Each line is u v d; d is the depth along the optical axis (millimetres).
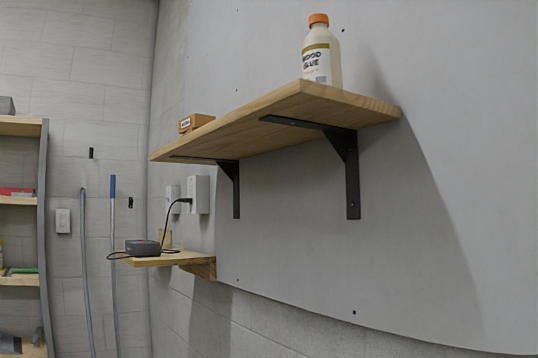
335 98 431
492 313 371
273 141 684
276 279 760
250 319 947
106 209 1735
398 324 493
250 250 854
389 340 567
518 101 360
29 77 1545
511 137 370
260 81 855
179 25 1599
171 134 1565
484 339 373
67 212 1579
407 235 497
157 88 1816
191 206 1057
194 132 652
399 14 517
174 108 1554
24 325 1407
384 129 543
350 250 589
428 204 471
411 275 484
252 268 843
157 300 1667
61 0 1648
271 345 858
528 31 338
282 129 585
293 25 753
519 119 360
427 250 466
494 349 357
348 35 613
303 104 448
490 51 390
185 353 1350
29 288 1457
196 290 1261
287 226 738
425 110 480
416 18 489
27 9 1531
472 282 402
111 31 1816
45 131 1336
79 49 1707
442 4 448
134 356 1712
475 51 410
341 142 605
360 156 583
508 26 363
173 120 1554
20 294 1424
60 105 1638
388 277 519
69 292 1573
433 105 469
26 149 1523
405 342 539
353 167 591
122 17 1856
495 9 376
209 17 1151
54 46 1627
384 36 544
